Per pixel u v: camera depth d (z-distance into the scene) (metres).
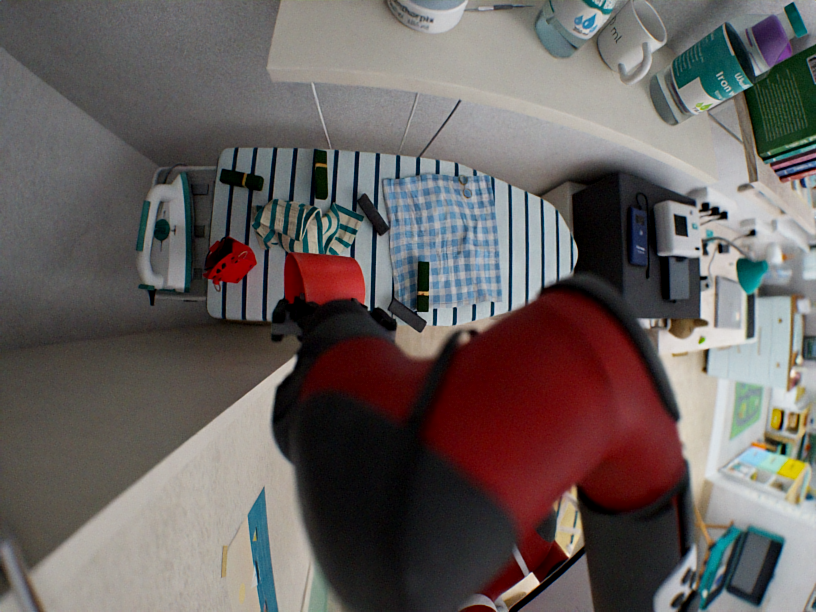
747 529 1.417
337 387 0.140
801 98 0.212
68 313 0.484
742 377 1.624
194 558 0.217
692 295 0.775
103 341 0.566
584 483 0.170
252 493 0.401
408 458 0.090
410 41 0.272
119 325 0.685
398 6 0.251
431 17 0.251
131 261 0.736
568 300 0.139
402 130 0.741
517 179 1.004
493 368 0.118
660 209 0.707
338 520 0.087
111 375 0.338
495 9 0.288
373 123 0.710
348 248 0.668
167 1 0.296
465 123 0.697
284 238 0.582
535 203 0.757
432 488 0.088
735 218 1.008
